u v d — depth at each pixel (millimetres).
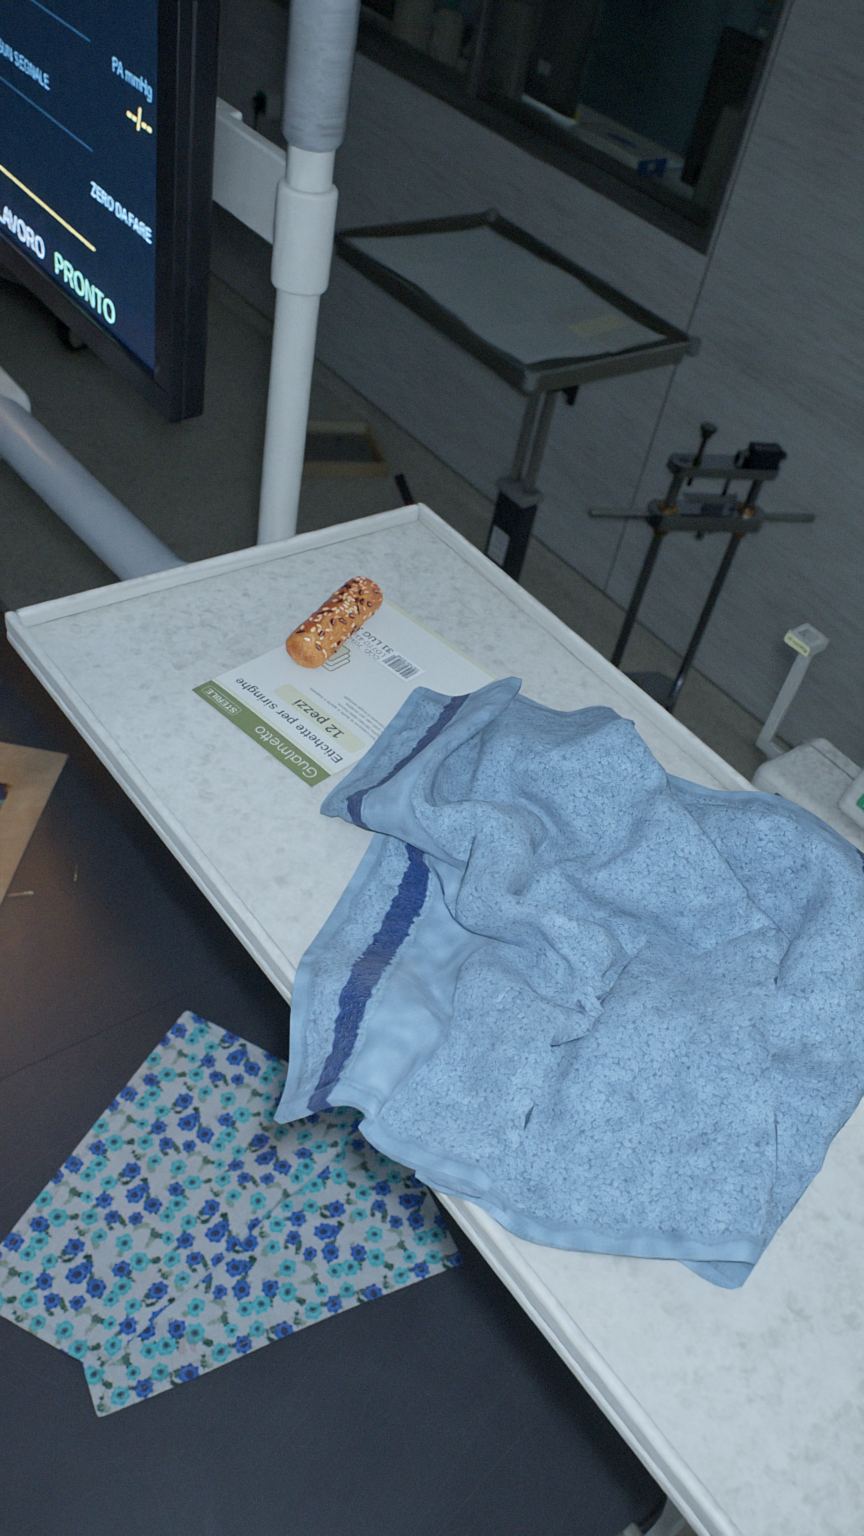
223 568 754
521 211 3107
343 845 618
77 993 1210
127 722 654
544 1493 964
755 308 2675
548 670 746
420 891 599
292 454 998
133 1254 1035
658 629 3230
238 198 961
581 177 2917
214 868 578
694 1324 475
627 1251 476
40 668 664
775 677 2979
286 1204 1092
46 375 3755
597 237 2946
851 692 2820
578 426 3206
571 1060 527
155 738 649
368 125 3442
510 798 634
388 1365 1012
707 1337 472
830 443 2644
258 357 4065
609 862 578
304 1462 950
